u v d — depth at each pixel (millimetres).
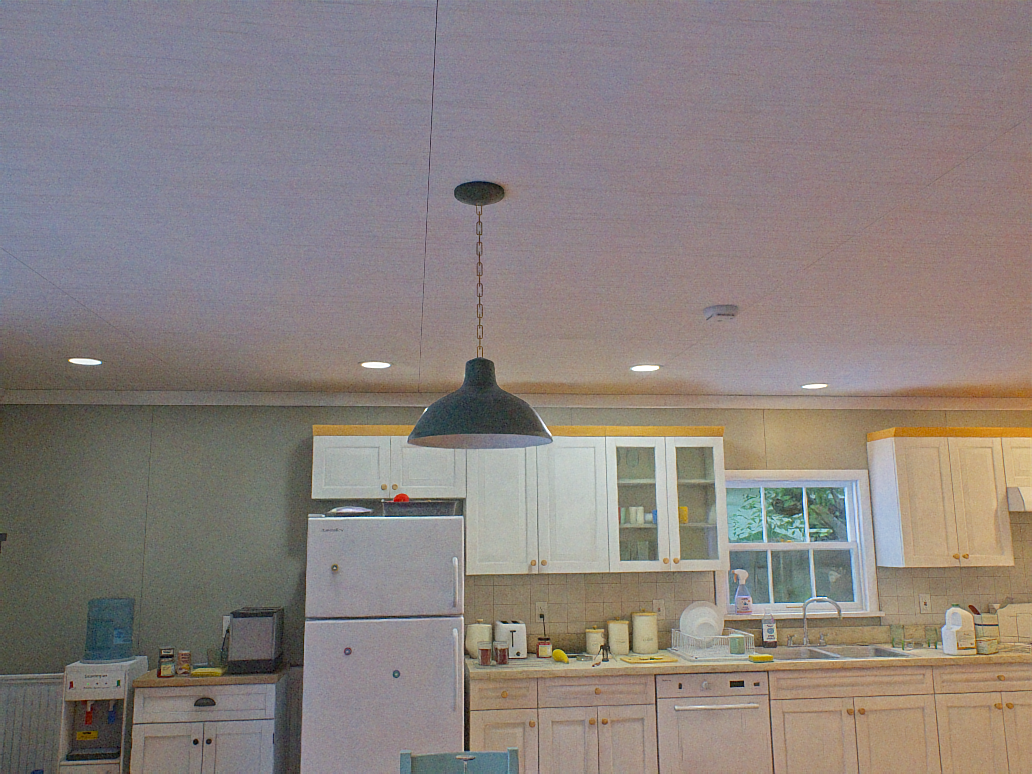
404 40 1468
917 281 2926
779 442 5348
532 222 2331
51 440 4841
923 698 4561
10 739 4550
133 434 4900
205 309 3181
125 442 4887
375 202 2179
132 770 4179
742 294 3061
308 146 1862
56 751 4566
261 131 1791
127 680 4297
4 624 4649
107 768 4217
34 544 4736
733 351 4025
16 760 4537
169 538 4825
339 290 2955
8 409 4843
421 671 4114
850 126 1799
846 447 5394
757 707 4390
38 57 1507
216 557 4837
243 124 1760
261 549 4873
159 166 1954
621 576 5080
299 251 2547
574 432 4877
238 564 4844
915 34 1467
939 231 2438
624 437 4918
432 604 4174
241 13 1387
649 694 4396
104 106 1680
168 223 2308
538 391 5090
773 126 1795
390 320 3374
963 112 1744
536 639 4947
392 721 4060
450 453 4789
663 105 1701
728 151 1910
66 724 4277
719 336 3714
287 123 1758
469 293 3009
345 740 4021
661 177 2046
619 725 4355
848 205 2235
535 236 2441
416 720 4073
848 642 5159
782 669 4469
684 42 1484
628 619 5042
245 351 3906
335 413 5055
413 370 4400
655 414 5285
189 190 2091
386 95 1651
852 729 4487
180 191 2096
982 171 2032
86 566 4748
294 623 4825
